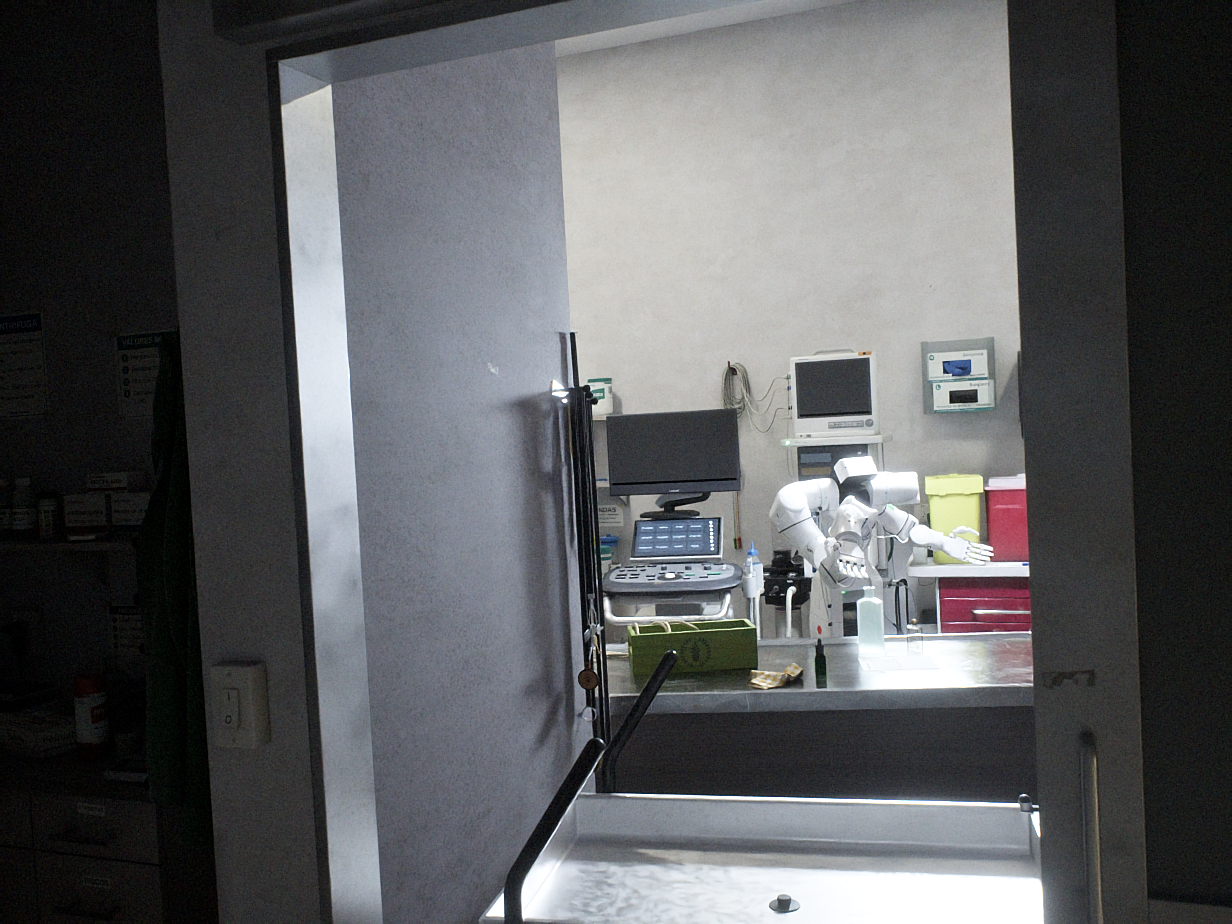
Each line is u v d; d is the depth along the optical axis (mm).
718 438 4452
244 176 1545
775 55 4833
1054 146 1122
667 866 2187
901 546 4749
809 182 4809
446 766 1952
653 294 5097
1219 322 1089
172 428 1737
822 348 4827
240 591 1586
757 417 4949
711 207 4975
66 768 2363
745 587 4131
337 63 1536
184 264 1592
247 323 1557
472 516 2070
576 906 2027
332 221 1616
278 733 1575
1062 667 1145
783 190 4852
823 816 2246
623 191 5124
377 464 1788
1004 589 4081
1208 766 1113
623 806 2341
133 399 2803
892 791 2685
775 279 4886
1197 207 1090
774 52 4834
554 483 2409
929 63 4602
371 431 1776
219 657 1607
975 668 2889
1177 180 1095
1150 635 1126
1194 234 1093
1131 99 1107
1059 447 1135
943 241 4619
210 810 1702
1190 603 1111
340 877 1579
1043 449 1141
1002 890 2000
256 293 1548
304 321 1548
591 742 1707
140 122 2749
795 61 4803
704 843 2293
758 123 4877
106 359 2831
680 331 5059
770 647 3282
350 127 1752
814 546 3444
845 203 4758
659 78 5031
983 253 4564
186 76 1573
